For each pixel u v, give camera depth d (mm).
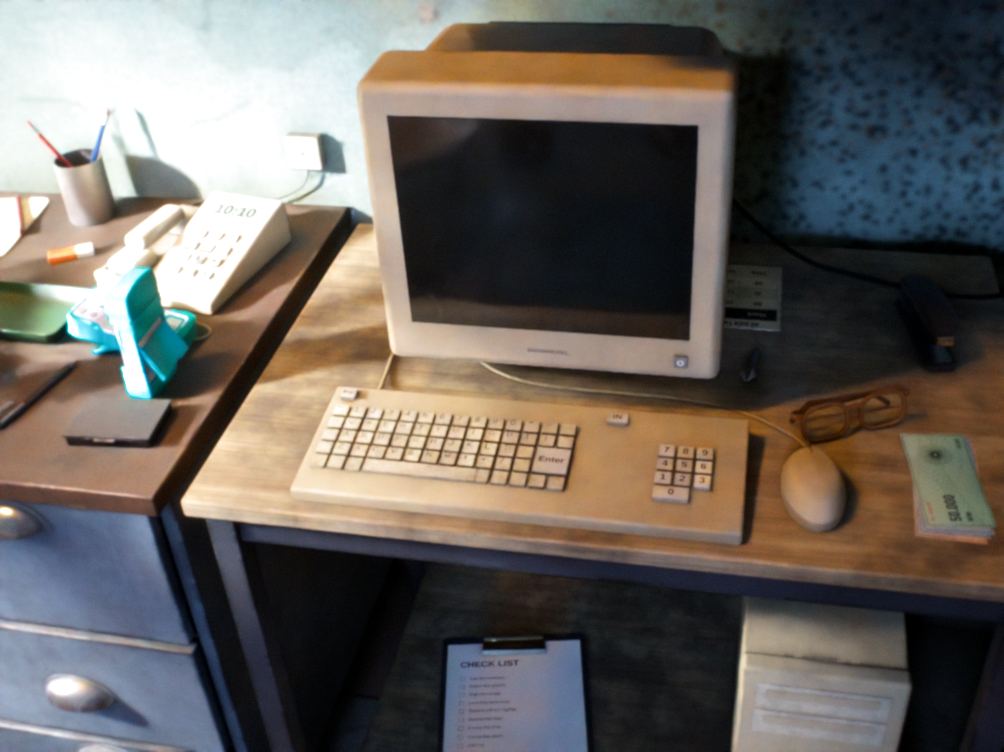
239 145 1679
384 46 1543
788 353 1330
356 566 1865
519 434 1192
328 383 1333
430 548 1174
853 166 1506
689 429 1186
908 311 1369
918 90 1430
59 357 1410
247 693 1467
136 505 1196
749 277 1467
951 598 1070
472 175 1121
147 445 1248
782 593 1111
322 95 1605
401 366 1352
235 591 1267
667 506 1108
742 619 1568
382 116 1105
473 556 1168
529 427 1197
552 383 1308
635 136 1063
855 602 1098
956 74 1408
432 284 1206
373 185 1153
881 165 1497
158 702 1423
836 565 1054
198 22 1578
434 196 1144
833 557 1062
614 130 1063
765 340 1354
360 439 1202
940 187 1497
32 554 1302
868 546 1071
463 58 1127
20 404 1315
